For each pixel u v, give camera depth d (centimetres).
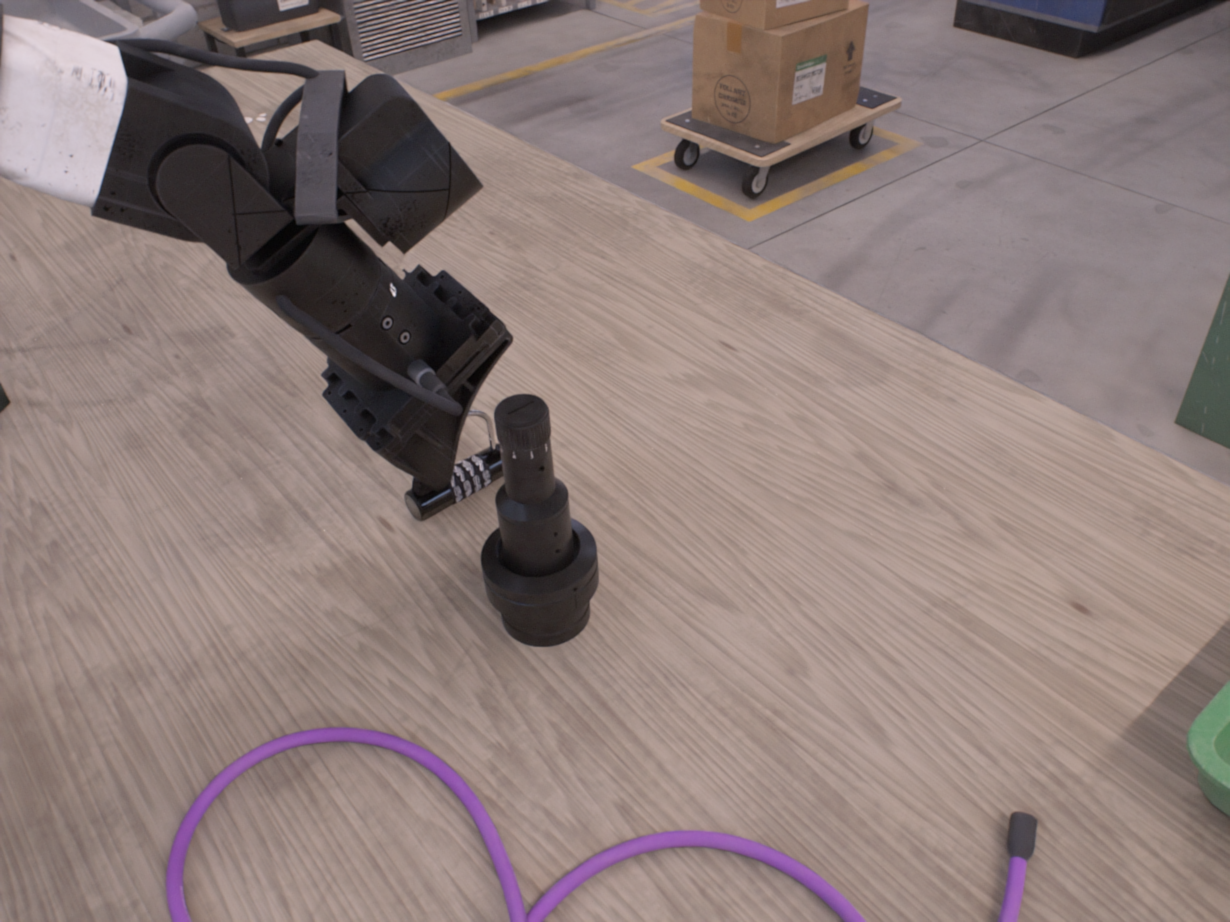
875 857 47.0
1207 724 47.6
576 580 54.3
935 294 237.3
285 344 82.5
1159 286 236.4
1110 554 61.1
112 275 92.6
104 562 63.9
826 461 68.7
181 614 60.3
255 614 60.1
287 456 71.4
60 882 47.5
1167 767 49.9
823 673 55.2
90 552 64.7
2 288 91.6
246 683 56.1
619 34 391.9
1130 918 44.3
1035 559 61.0
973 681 54.3
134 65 44.7
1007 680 54.3
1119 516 63.5
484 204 100.7
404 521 65.8
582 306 85.2
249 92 128.0
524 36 394.6
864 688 54.3
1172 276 239.6
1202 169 282.9
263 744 52.1
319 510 66.9
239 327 84.8
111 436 74.0
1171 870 45.9
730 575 61.0
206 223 44.2
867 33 381.9
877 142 304.8
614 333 81.8
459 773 51.3
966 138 304.7
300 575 62.4
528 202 100.7
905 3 408.7
